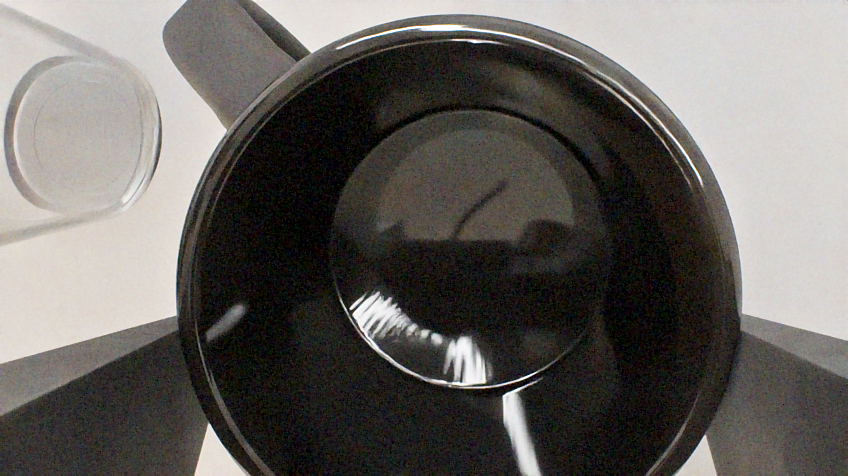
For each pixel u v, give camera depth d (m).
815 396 0.069
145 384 0.084
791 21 0.164
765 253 0.170
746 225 0.170
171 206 0.183
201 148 0.181
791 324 0.171
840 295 0.169
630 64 0.169
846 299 0.169
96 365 0.073
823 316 0.170
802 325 0.171
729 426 0.093
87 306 0.189
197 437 0.101
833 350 0.075
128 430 0.078
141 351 0.083
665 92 0.169
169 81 0.180
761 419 0.082
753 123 0.167
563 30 0.170
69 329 0.190
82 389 0.068
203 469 0.190
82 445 0.067
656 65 0.168
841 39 0.163
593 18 0.169
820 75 0.164
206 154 0.181
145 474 0.082
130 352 0.080
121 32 0.180
